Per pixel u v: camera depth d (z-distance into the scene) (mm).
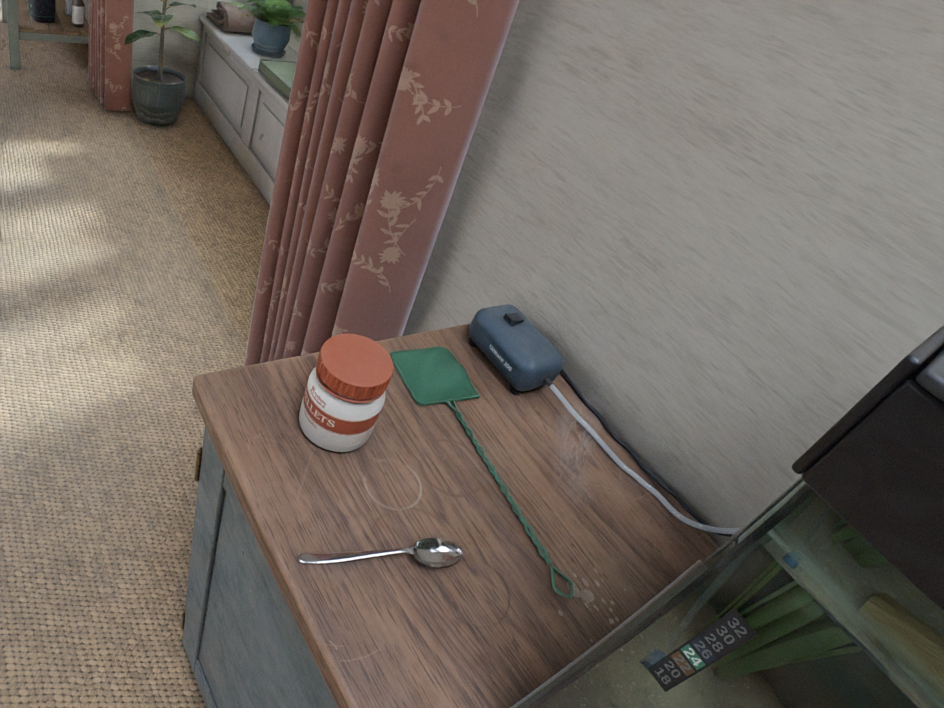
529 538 529
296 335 1114
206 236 2064
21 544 1076
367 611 432
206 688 862
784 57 489
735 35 521
